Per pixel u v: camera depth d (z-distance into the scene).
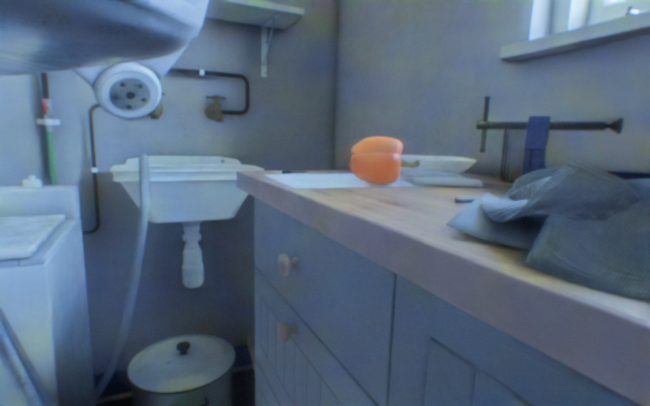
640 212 0.205
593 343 0.168
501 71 0.853
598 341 0.166
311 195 0.473
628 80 0.633
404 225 0.316
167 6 0.186
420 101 1.107
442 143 1.033
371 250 0.331
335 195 0.479
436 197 0.489
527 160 0.583
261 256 0.765
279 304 0.673
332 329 0.480
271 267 0.706
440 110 1.034
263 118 1.471
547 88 0.758
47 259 0.741
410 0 1.125
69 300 0.920
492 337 0.254
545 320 0.187
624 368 0.157
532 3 0.779
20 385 0.185
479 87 0.911
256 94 1.444
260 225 0.761
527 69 0.796
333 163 1.632
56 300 0.795
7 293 0.706
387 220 0.334
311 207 0.447
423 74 1.089
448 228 0.309
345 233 0.373
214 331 1.527
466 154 0.958
